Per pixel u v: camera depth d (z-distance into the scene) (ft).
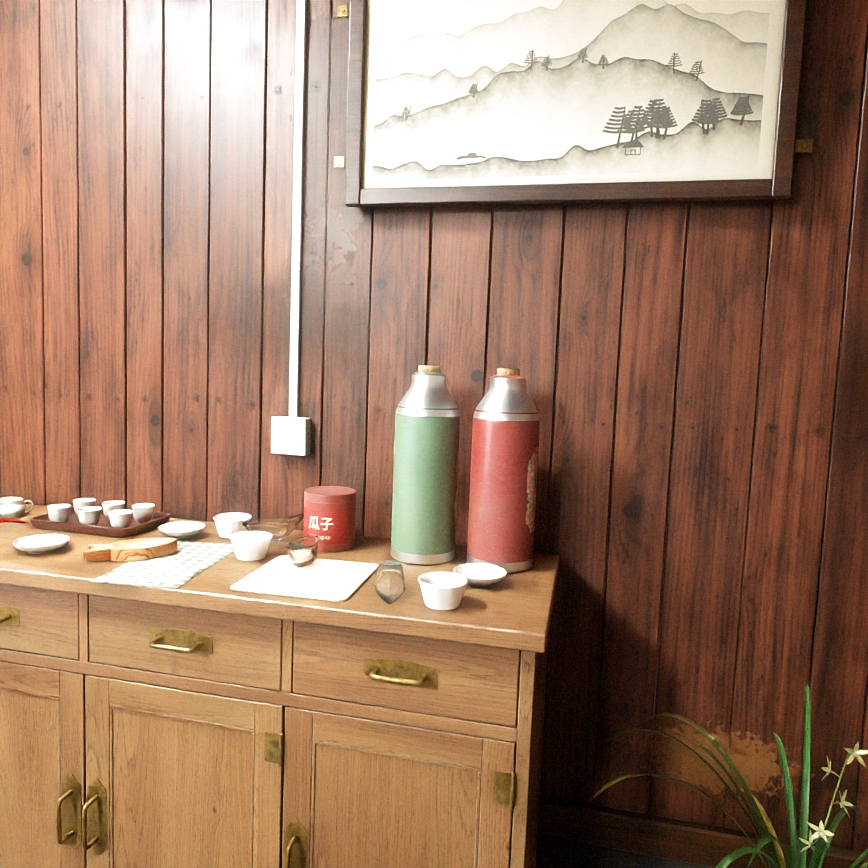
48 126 5.548
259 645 3.699
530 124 4.560
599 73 4.436
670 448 4.637
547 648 4.937
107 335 5.572
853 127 4.241
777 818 4.665
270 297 5.220
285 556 4.404
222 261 5.291
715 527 4.609
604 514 4.770
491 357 4.869
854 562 4.433
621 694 4.840
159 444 5.542
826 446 4.416
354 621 3.507
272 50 5.066
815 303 4.366
